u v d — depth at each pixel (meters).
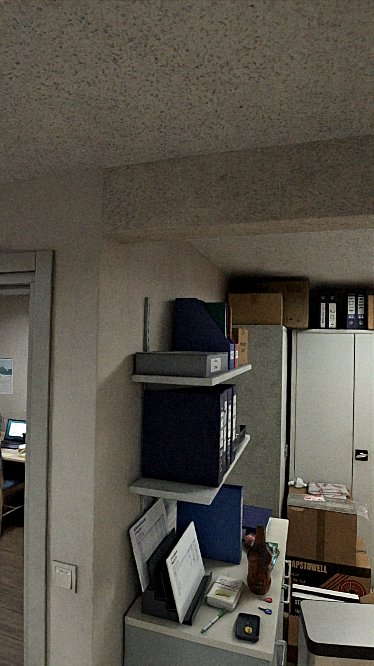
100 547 1.127
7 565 2.983
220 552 1.587
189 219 1.031
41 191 1.183
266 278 2.955
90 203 1.127
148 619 1.231
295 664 2.093
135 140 0.957
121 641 1.259
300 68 0.685
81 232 1.133
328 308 3.043
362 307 2.961
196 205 1.027
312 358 2.976
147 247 1.439
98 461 1.115
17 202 1.211
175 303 1.676
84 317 1.120
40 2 0.552
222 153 1.009
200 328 1.638
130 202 1.087
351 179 0.909
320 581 2.471
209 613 1.267
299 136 0.919
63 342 1.139
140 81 0.732
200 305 1.641
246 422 2.522
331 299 3.039
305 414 2.977
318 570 2.477
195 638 1.167
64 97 0.784
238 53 0.653
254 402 2.511
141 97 0.783
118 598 1.238
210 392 1.369
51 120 0.870
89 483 1.098
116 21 0.588
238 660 1.127
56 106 0.816
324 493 2.684
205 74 0.709
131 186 1.088
